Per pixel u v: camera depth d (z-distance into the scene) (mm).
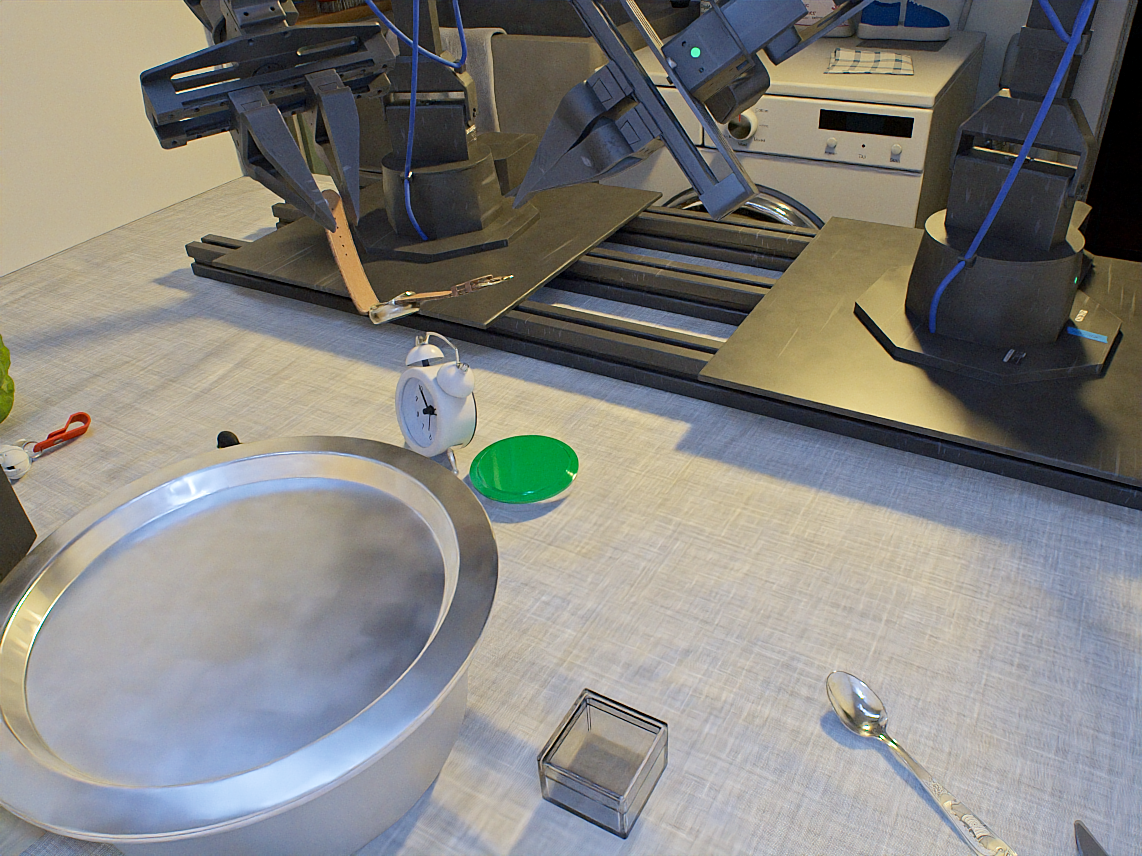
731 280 847
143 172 1209
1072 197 627
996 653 495
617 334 761
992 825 409
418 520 476
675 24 1848
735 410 722
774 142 1438
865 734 453
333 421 744
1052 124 619
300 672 390
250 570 449
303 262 926
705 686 490
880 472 642
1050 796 419
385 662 393
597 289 908
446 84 885
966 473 635
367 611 420
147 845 365
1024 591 534
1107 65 1613
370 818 394
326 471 512
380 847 419
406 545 459
